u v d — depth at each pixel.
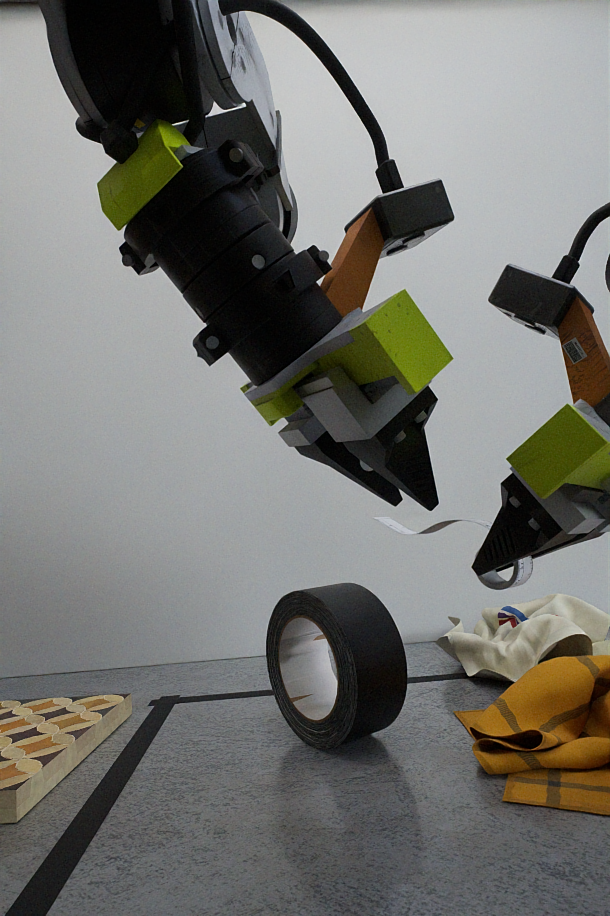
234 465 0.792
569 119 0.869
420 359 0.215
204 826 0.347
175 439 0.793
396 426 0.254
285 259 0.270
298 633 0.497
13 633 0.756
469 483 0.803
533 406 0.818
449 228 0.842
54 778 0.415
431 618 0.781
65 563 0.769
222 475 0.790
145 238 0.260
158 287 0.815
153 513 0.781
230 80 0.241
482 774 0.387
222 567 0.777
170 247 0.263
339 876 0.289
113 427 0.791
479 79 0.870
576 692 0.422
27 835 0.351
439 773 0.393
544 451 0.231
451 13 0.880
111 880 0.300
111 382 0.798
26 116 0.834
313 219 0.835
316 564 0.782
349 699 0.418
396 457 0.279
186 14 0.216
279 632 0.490
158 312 0.811
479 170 0.854
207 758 0.446
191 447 0.792
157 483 0.785
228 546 0.780
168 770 0.430
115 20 0.230
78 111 0.254
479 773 0.388
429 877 0.283
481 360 0.823
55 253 0.814
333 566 0.783
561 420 0.228
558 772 0.379
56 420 0.789
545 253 0.844
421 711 0.514
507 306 0.320
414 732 0.468
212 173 0.251
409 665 0.668
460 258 0.838
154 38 0.228
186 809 0.369
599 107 0.873
